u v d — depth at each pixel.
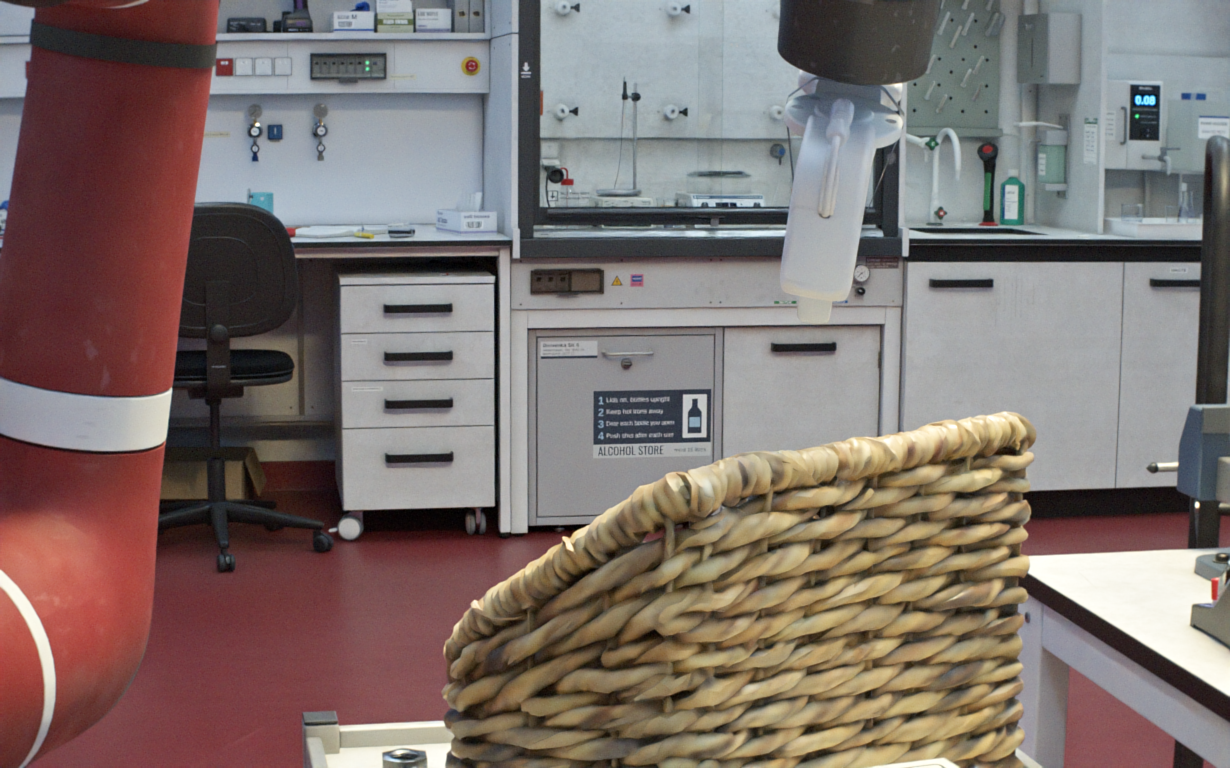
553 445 6.247
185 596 5.455
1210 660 1.503
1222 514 2.631
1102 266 6.417
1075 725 4.359
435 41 6.513
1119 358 6.475
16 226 1.104
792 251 1.035
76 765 4.032
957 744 1.281
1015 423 1.285
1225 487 1.841
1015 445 1.290
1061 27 6.634
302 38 6.402
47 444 1.104
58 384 1.098
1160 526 6.446
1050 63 6.646
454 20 6.516
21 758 1.027
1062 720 1.792
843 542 1.177
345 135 6.684
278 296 5.719
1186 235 6.456
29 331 1.097
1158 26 7.248
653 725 1.099
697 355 6.284
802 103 1.107
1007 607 1.307
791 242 1.033
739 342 6.313
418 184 6.751
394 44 6.490
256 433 6.900
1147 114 6.953
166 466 6.394
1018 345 6.406
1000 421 1.276
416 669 4.784
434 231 6.409
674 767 1.102
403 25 6.486
